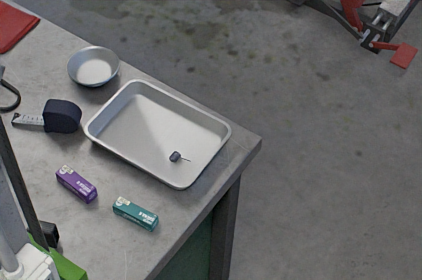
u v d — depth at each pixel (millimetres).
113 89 1386
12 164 709
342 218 2212
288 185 2287
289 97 2537
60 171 1221
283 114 2483
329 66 2647
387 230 2187
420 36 2783
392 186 2298
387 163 2359
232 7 2844
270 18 2811
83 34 2715
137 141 1302
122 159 1276
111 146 1293
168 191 1235
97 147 1292
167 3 2846
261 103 2513
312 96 2544
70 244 1158
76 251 1150
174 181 1248
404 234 2179
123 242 1165
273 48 2698
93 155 1279
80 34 2714
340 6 2785
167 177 1253
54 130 1302
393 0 2731
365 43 2698
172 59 2640
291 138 2414
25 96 1367
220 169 1269
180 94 1383
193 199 1226
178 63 2627
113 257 1146
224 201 1389
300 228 2183
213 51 2675
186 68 2612
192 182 1208
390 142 2419
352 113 2499
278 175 2312
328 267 2097
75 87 1386
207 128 1324
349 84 2591
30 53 1445
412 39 2769
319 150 2385
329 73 2623
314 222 2199
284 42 2722
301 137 2419
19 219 640
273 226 2185
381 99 2548
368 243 2155
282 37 2741
